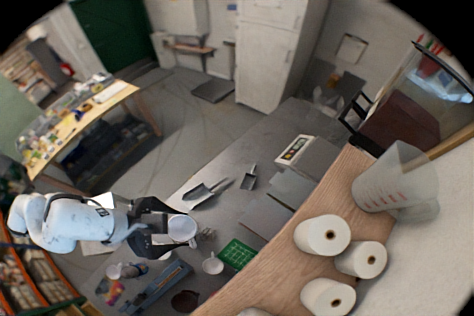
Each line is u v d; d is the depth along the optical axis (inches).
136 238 12.83
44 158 39.91
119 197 42.74
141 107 59.61
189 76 101.23
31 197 11.45
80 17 37.59
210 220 33.13
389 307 6.07
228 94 91.59
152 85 99.13
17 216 11.34
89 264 60.62
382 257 8.88
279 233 12.23
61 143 42.46
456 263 3.95
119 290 27.71
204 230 32.16
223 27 59.80
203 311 10.17
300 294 10.43
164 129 84.05
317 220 10.02
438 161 9.96
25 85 78.33
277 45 43.87
